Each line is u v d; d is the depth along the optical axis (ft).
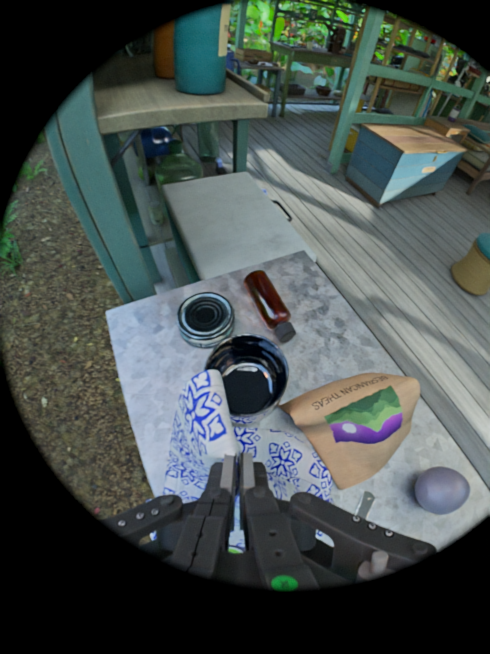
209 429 0.483
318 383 1.238
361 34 6.640
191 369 1.177
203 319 1.237
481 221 8.584
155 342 1.224
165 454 0.951
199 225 2.735
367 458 1.010
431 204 8.554
